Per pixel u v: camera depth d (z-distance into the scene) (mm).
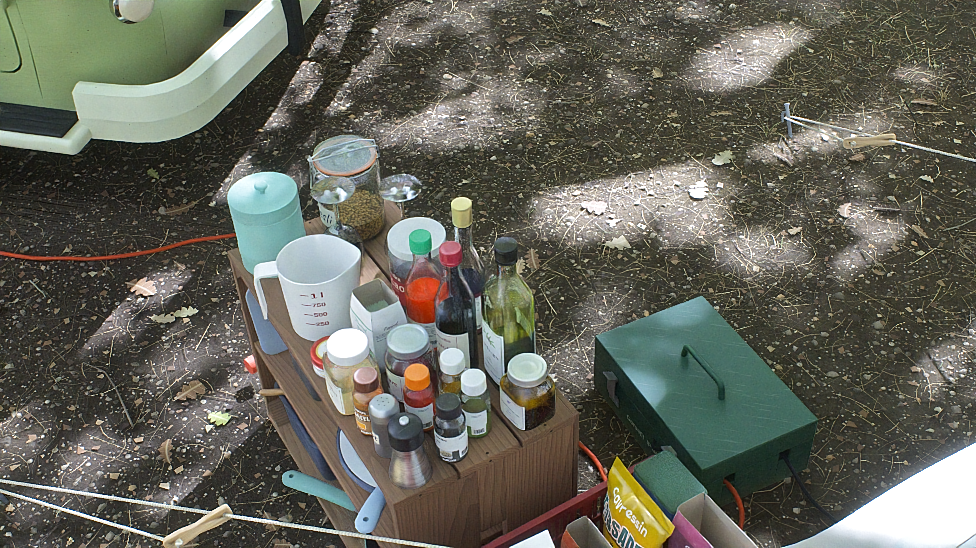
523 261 2506
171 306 2441
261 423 2185
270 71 3154
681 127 2883
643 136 2859
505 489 1630
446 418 1498
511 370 1554
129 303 2453
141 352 2340
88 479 2096
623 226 2595
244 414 2204
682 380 2042
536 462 1631
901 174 2703
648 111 2942
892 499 1346
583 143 2845
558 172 2759
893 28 3211
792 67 3076
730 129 2869
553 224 2608
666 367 2067
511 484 1629
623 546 1567
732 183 2701
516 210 2653
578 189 2705
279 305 1807
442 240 1696
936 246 2504
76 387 2273
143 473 2104
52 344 2368
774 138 2828
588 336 2332
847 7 3308
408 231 1715
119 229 2646
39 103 2227
